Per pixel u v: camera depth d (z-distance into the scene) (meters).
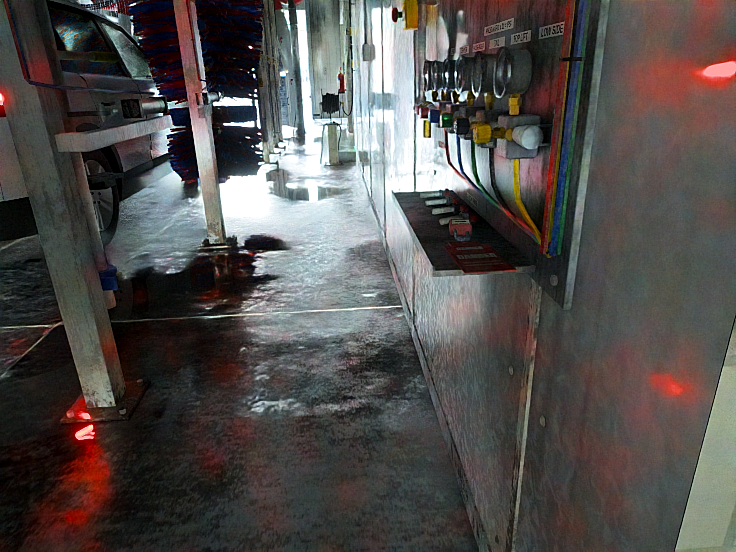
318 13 13.611
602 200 0.561
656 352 0.478
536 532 0.817
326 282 2.777
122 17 9.906
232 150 4.692
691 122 0.414
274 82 8.492
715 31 0.382
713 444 0.425
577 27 0.540
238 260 3.168
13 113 1.382
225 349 2.113
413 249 2.002
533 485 0.820
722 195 0.385
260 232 3.743
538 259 0.724
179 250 3.397
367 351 2.060
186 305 2.547
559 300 0.661
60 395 1.834
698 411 0.425
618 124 0.520
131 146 3.955
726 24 0.372
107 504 1.348
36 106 1.379
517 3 0.754
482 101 0.956
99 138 1.507
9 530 1.278
